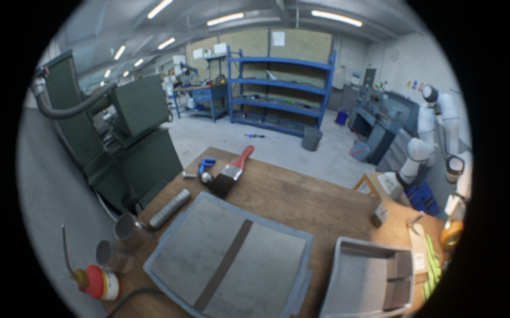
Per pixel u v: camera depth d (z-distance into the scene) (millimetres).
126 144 652
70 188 221
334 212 236
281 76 1966
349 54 2271
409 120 735
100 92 324
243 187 306
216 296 85
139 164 836
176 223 158
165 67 6289
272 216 246
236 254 126
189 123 2745
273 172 343
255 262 118
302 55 1534
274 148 1886
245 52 1896
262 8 1488
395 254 90
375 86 1806
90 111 399
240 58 1635
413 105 582
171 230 148
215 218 163
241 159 367
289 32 1329
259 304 78
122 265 112
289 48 1542
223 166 365
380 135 1244
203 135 2243
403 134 792
